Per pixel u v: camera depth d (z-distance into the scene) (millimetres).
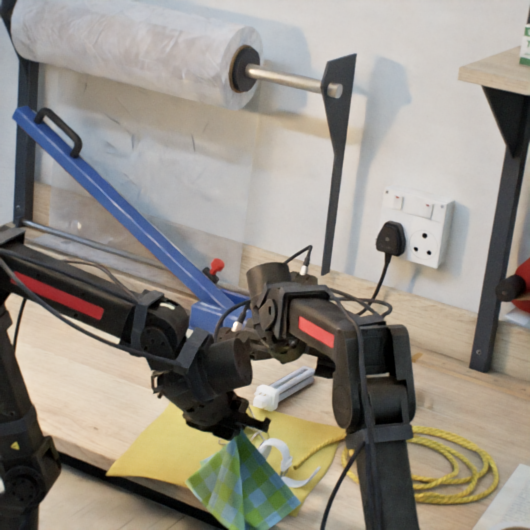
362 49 2387
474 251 2375
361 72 2399
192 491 1881
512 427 2178
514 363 2351
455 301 2420
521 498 1964
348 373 1582
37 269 1670
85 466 2044
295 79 2317
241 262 2593
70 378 2186
